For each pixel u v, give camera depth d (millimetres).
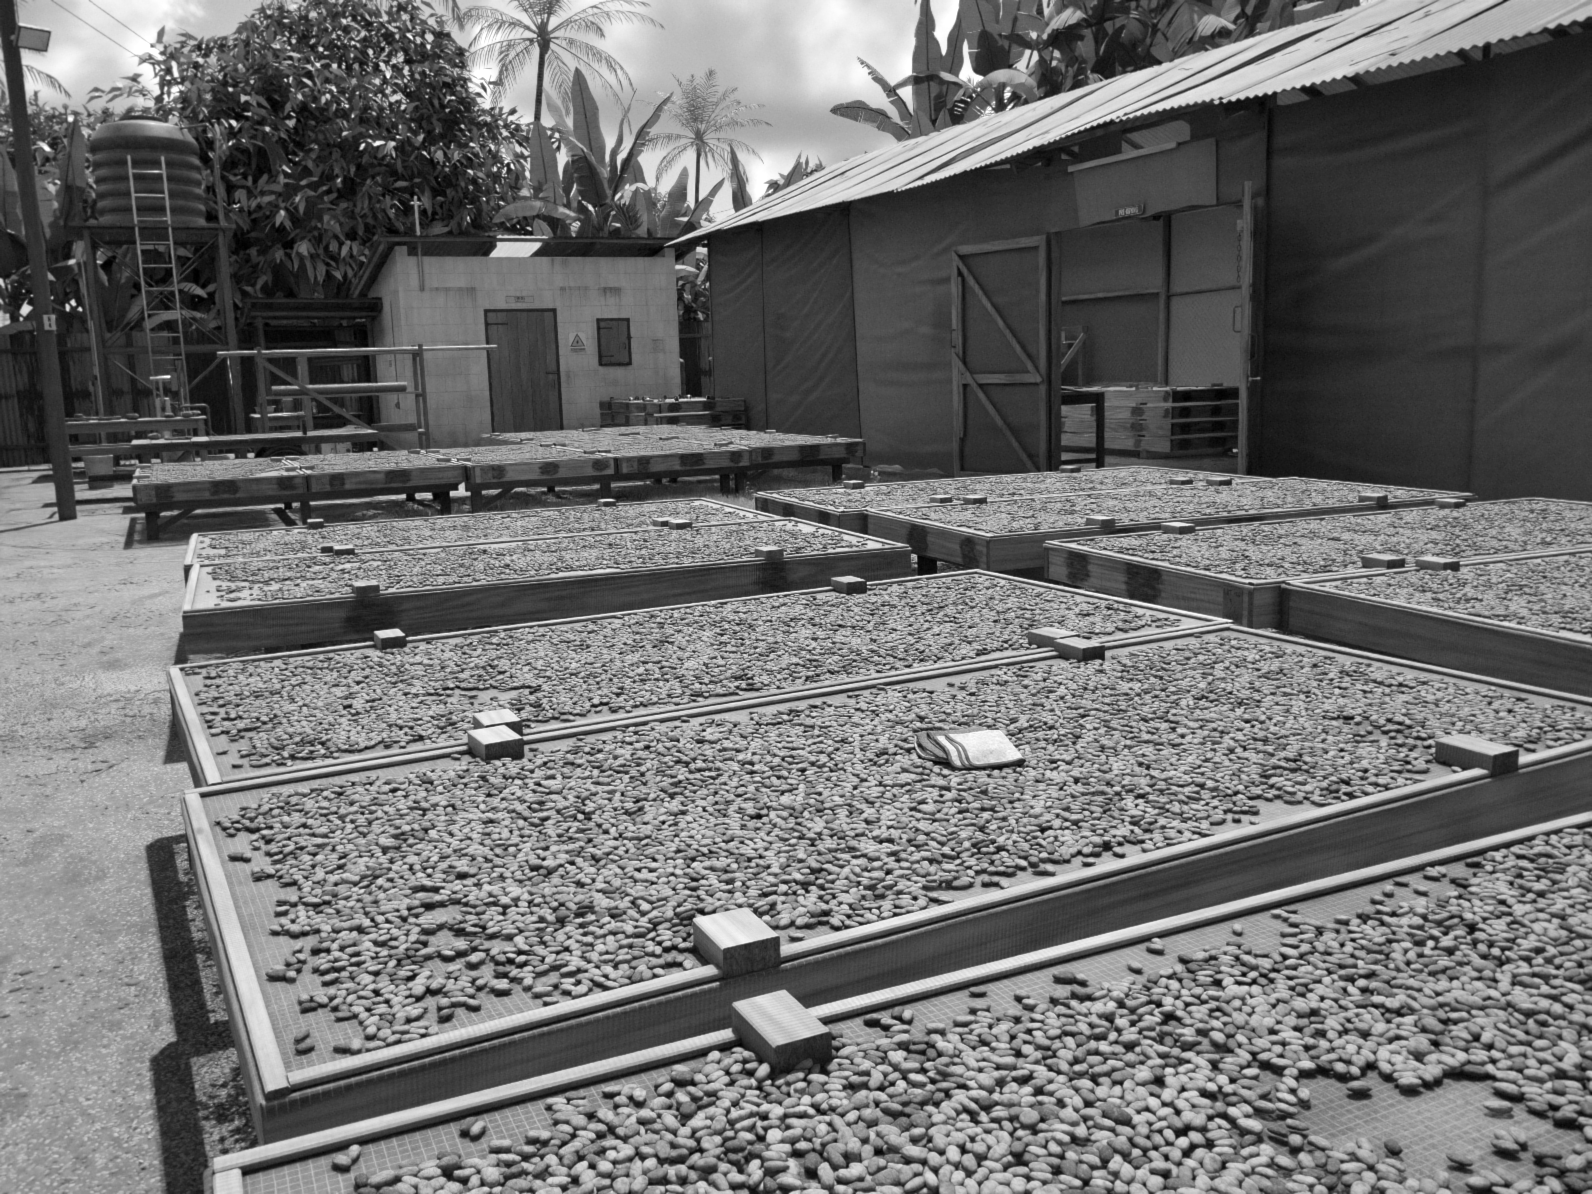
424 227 28146
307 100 26605
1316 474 8831
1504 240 7440
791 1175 1203
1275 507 5967
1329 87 12042
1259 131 8931
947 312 12739
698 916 1782
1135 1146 1243
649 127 26262
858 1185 1181
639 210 27163
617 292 19458
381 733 2752
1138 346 16662
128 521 11441
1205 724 2632
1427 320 7936
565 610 4655
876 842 2049
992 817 2158
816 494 7184
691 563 4933
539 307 19012
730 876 1901
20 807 3697
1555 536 4857
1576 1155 1197
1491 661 3394
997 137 12755
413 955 1694
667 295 19782
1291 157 8760
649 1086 1379
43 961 2697
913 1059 1399
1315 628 3963
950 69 27374
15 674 5429
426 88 28689
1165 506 6077
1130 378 16860
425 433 14837
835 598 4161
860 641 3509
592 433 14988
